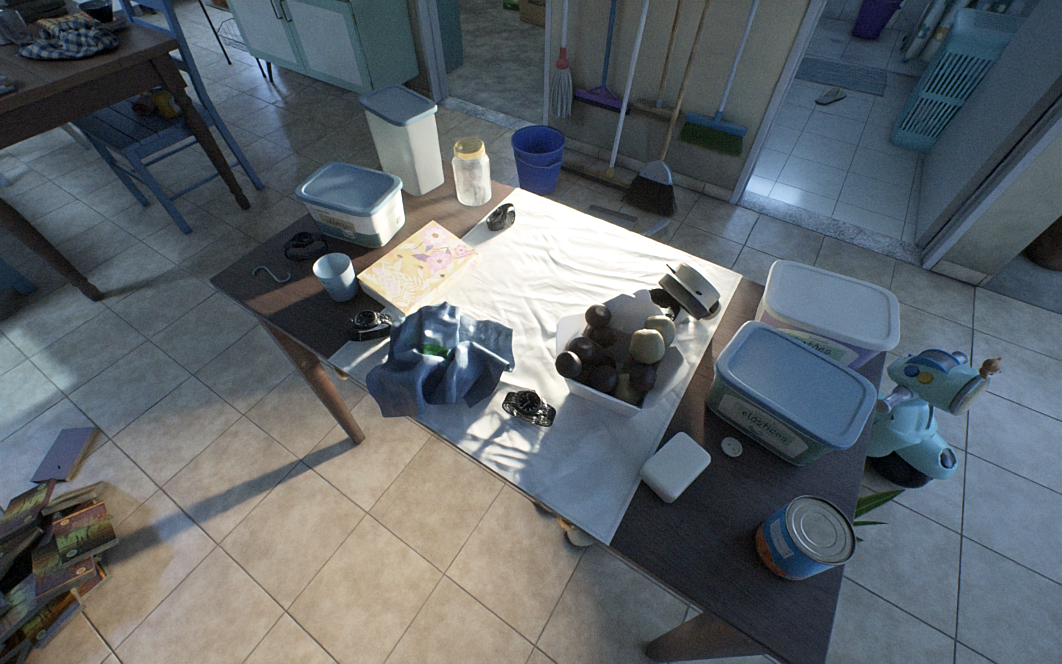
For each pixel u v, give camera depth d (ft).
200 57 11.332
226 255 6.852
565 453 2.229
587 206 7.528
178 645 3.856
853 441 1.901
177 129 6.465
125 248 6.964
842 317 2.323
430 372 2.343
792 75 6.098
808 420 1.969
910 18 11.812
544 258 3.085
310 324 2.746
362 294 2.895
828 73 10.440
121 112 6.601
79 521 4.131
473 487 4.668
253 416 5.184
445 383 2.284
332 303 2.850
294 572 4.194
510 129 9.075
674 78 6.751
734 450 2.224
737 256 6.765
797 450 2.084
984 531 4.372
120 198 7.751
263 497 4.620
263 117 9.442
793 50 5.737
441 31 9.968
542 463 2.198
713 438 2.275
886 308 2.358
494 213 3.323
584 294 2.879
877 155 8.371
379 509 4.537
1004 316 6.017
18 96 4.733
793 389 2.064
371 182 3.080
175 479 4.739
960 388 3.691
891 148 8.513
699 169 7.469
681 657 3.076
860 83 10.119
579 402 2.402
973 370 3.745
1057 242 6.286
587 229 3.269
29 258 6.839
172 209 6.819
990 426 5.046
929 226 6.602
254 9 8.894
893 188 7.742
